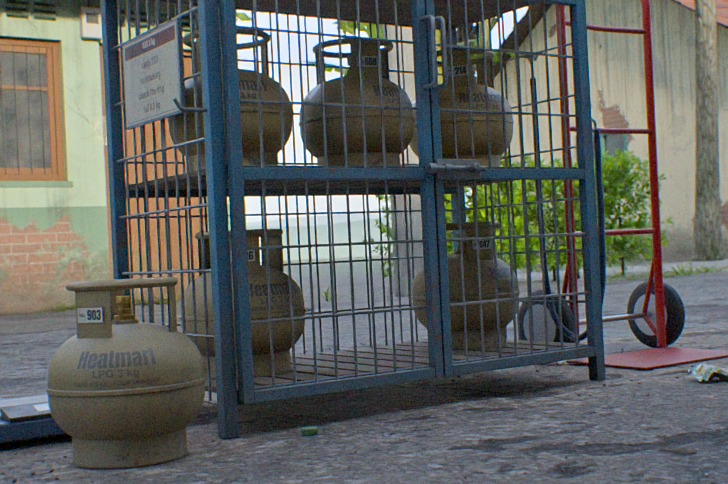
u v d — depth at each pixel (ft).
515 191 27.631
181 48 6.678
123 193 7.657
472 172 7.377
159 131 28.824
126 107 7.371
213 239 6.367
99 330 5.647
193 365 5.774
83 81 27.430
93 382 5.503
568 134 9.387
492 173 7.536
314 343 6.663
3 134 26.490
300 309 7.237
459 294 8.132
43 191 26.721
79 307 5.711
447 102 8.200
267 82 7.181
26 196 26.472
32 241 26.499
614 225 30.488
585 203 8.080
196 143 6.579
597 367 8.153
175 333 5.855
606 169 30.919
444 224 7.263
